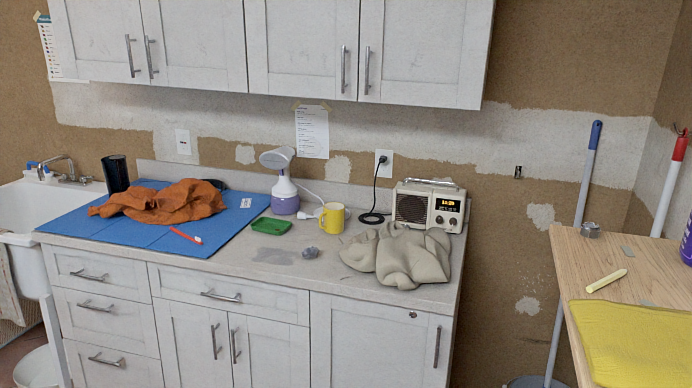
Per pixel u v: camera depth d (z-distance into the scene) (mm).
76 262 1818
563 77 1655
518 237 1898
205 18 1596
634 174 1702
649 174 1572
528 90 1700
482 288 2019
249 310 1656
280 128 2018
